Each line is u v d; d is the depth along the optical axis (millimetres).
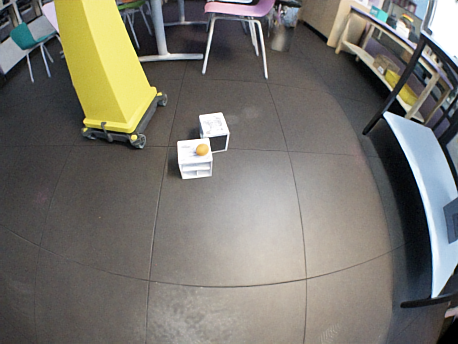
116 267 559
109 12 450
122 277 540
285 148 854
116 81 612
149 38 1710
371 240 565
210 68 1260
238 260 586
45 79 1434
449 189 400
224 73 1220
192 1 3295
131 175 776
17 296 374
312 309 450
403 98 880
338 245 581
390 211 627
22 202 667
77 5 331
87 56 493
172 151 845
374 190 705
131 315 460
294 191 729
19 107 1189
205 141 716
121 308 471
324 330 384
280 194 723
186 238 633
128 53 634
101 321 426
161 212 687
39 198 691
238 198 719
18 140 927
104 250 591
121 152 845
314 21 2010
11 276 425
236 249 609
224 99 1051
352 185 731
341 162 807
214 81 1159
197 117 966
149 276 550
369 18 939
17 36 874
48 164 806
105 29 468
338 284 488
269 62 1352
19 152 861
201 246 617
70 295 464
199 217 678
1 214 604
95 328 403
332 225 633
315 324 409
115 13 480
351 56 1792
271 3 773
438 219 333
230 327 446
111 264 563
